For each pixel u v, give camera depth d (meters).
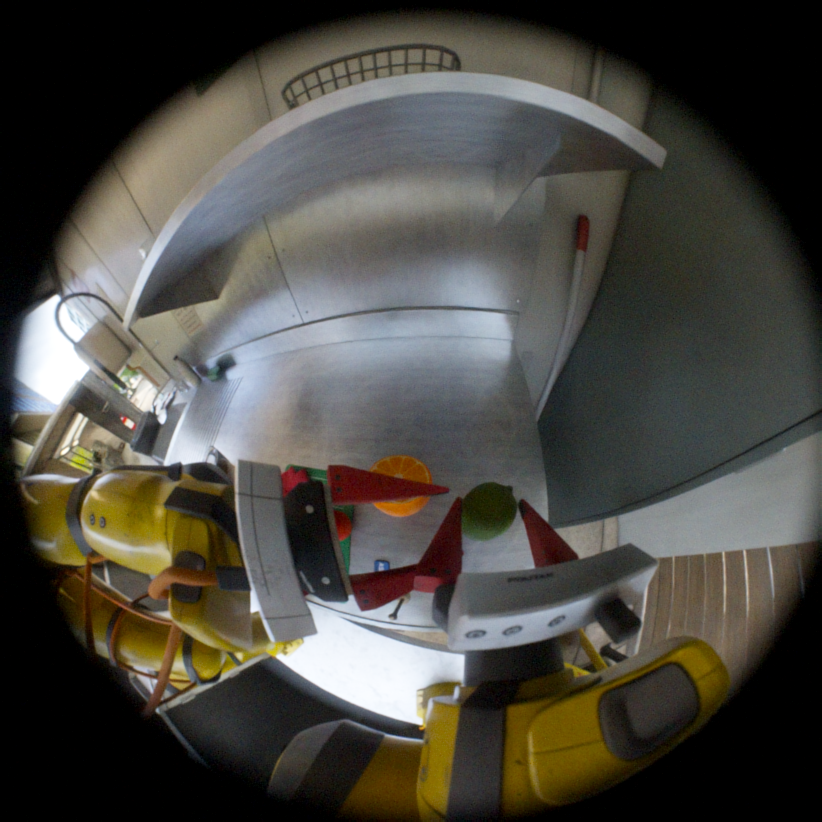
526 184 0.103
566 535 0.986
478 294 0.443
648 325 0.202
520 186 0.116
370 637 0.296
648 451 0.235
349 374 0.505
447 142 0.070
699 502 0.274
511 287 0.410
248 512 0.058
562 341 0.438
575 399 0.553
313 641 0.258
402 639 0.310
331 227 0.269
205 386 0.585
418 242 0.329
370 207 0.241
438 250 0.346
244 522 0.054
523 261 0.340
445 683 0.192
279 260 0.309
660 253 0.095
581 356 0.495
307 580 0.092
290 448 0.407
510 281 0.396
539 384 0.721
